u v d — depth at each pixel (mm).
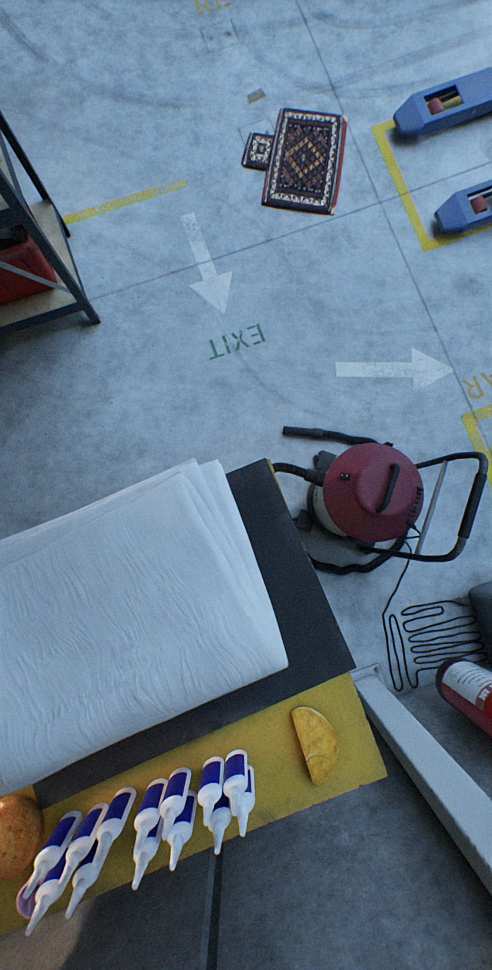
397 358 1630
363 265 1683
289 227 1707
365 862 867
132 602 434
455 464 1574
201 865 1019
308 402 1609
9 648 418
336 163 1723
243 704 630
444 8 1834
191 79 1796
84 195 1730
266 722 631
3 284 1397
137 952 862
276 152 1728
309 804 616
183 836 539
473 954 651
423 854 841
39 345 1645
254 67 1802
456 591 1513
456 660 1217
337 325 1650
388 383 1617
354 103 1777
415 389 1614
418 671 1471
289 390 1615
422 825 906
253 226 1708
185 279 1679
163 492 446
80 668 421
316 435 1550
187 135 1763
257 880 919
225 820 542
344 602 1510
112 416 1606
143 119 1773
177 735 625
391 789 1037
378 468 1083
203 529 439
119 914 972
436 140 1752
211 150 1754
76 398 1616
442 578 1519
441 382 1617
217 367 1629
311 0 1842
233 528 448
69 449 1590
